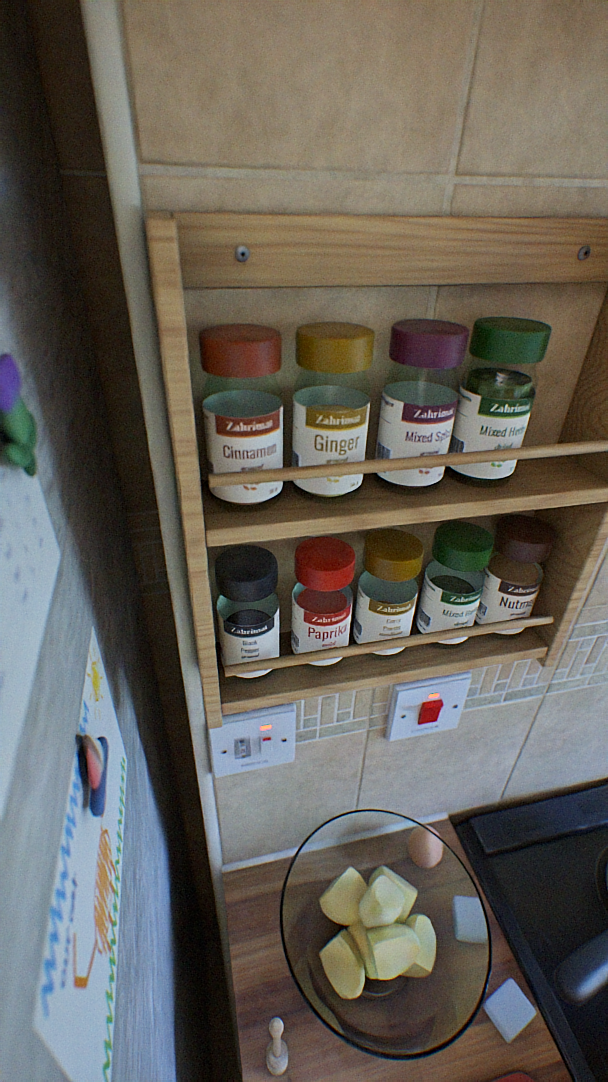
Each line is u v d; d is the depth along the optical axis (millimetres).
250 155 265
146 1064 380
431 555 446
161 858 598
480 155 289
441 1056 520
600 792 732
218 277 281
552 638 441
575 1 263
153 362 305
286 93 255
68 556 309
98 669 359
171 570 388
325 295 310
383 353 338
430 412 310
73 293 435
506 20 260
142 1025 380
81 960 247
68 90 441
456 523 418
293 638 417
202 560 311
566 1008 549
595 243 319
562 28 267
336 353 279
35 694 222
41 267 328
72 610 304
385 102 266
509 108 281
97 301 530
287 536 318
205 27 236
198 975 964
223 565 365
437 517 338
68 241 441
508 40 265
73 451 359
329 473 302
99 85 236
